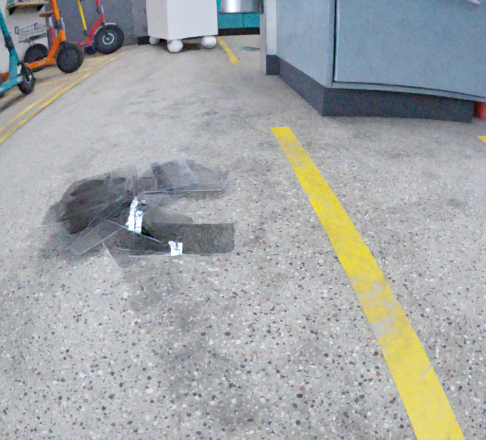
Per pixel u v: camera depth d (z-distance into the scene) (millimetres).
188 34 2364
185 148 783
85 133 937
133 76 1679
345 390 305
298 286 425
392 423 268
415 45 783
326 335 362
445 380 297
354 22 739
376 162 711
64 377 310
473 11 711
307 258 467
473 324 352
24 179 710
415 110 977
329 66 825
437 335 347
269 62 1439
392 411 279
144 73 1722
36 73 2942
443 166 706
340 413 284
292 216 549
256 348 352
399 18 734
